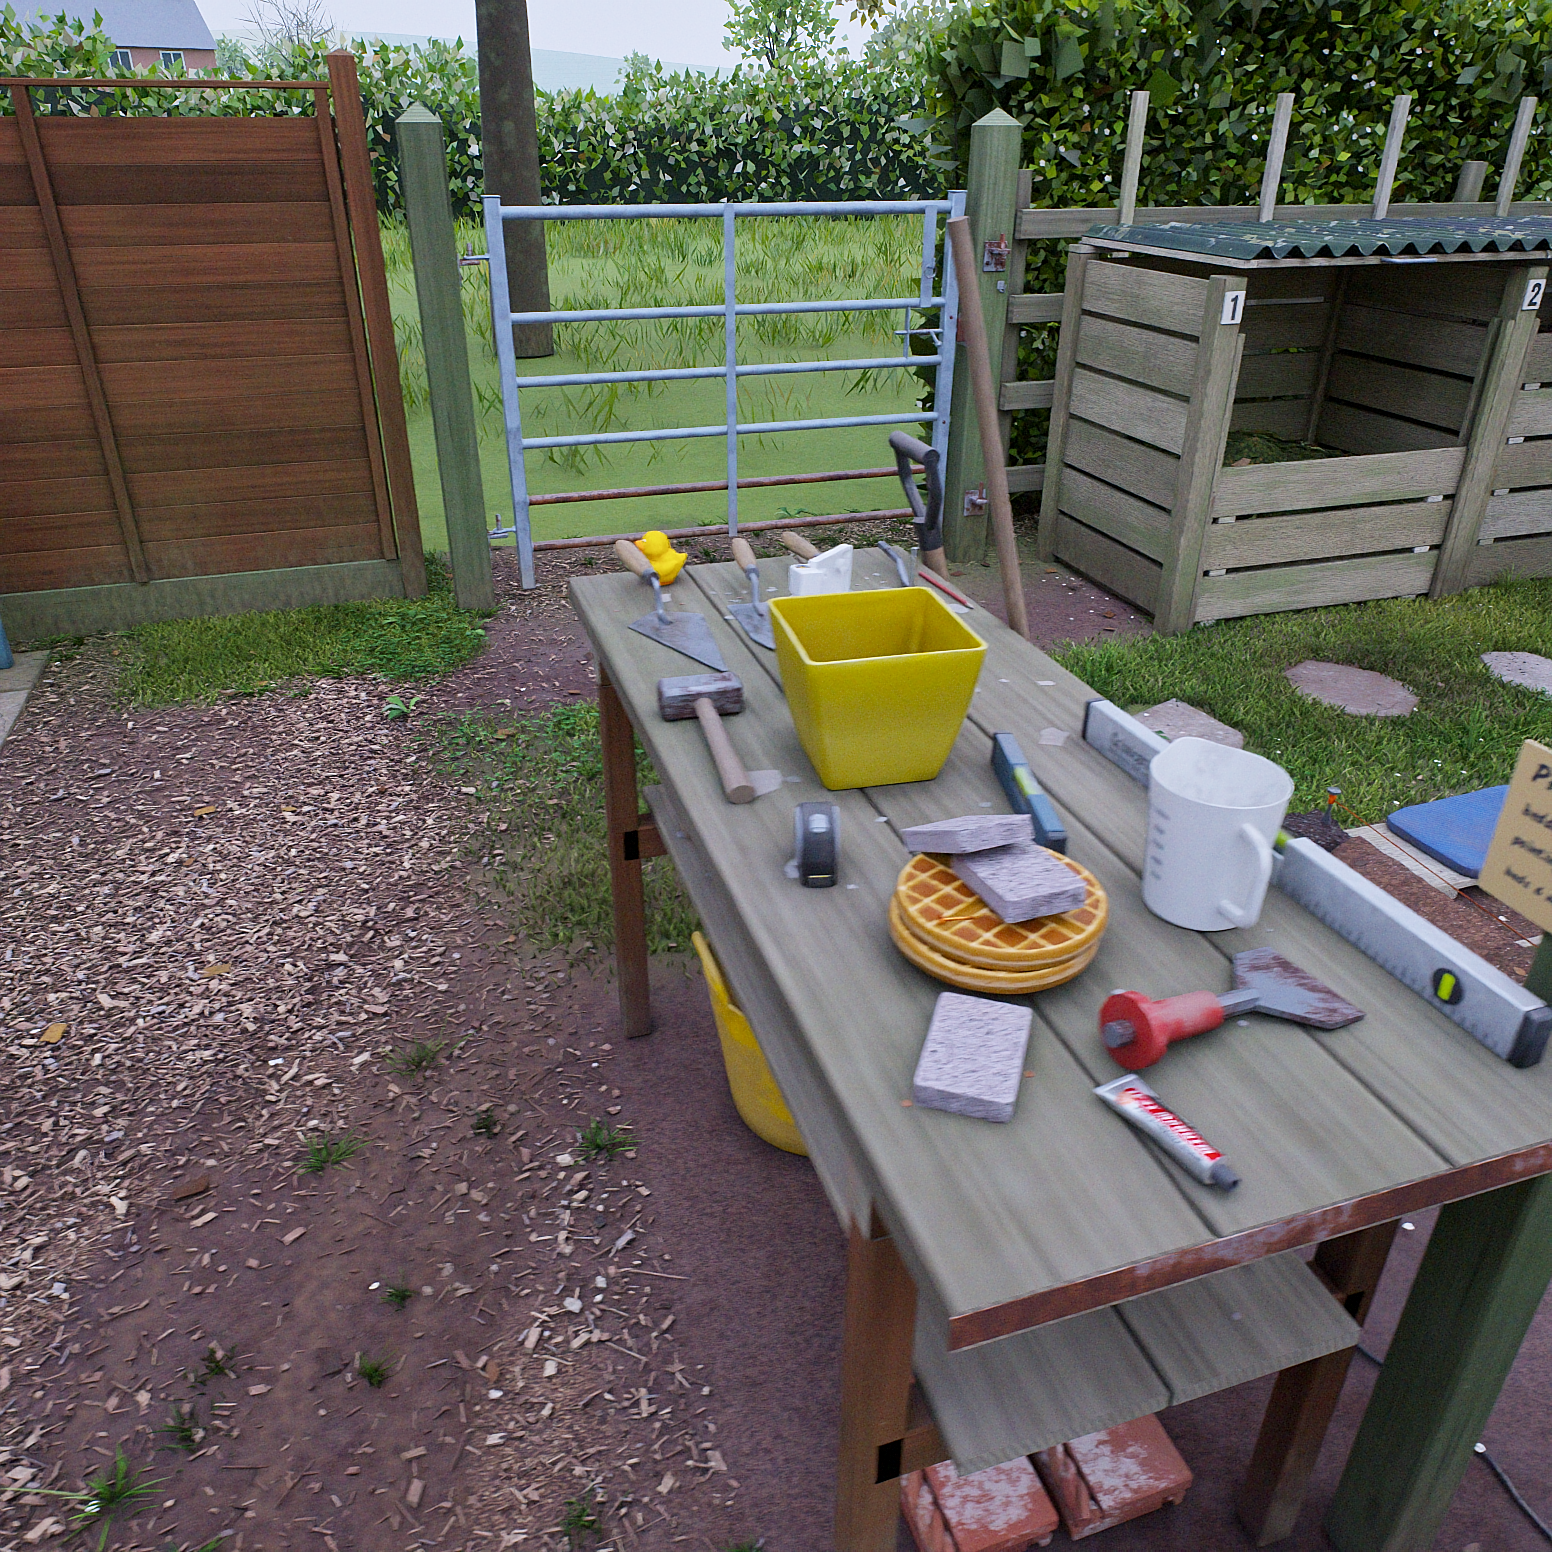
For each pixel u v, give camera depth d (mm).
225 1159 1862
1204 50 4219
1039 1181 811
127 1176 1835
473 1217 1761
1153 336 3670
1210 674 3494
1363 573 3957
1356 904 1036
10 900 2490
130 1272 1675
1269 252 3278
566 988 2231
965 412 4170
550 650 3673
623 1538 1365
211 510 3725
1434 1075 904
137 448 3584
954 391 4226
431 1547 1356
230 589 3842
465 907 2457
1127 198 4098
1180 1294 1128
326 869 2597
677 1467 1436
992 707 1476
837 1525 1126
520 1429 1482
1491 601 4093
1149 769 1287
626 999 2065
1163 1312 1111
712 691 1428
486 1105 1956
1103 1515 1344
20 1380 1532
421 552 3949
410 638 3740
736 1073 1857
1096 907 999
